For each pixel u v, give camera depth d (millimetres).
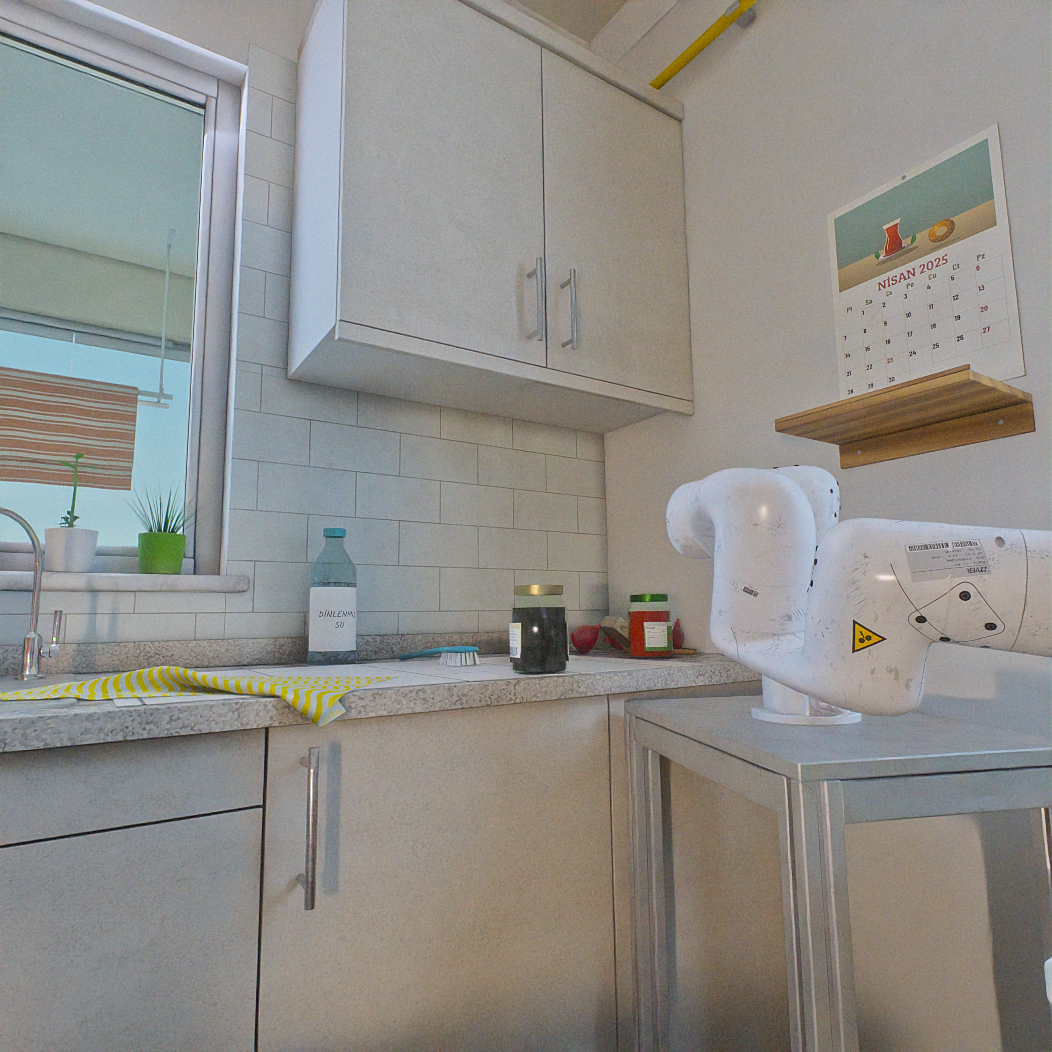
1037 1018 980
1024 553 439
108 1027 658
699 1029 1068
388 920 819
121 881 677
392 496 1509
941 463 1135
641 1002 944
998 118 1094
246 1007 725
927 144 1186
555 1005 932
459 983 859
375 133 1215
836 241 1317
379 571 1472
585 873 983
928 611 456
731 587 591
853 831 1224
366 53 1223
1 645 1104
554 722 983
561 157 1457
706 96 1632
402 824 842
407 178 1241
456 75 1328
